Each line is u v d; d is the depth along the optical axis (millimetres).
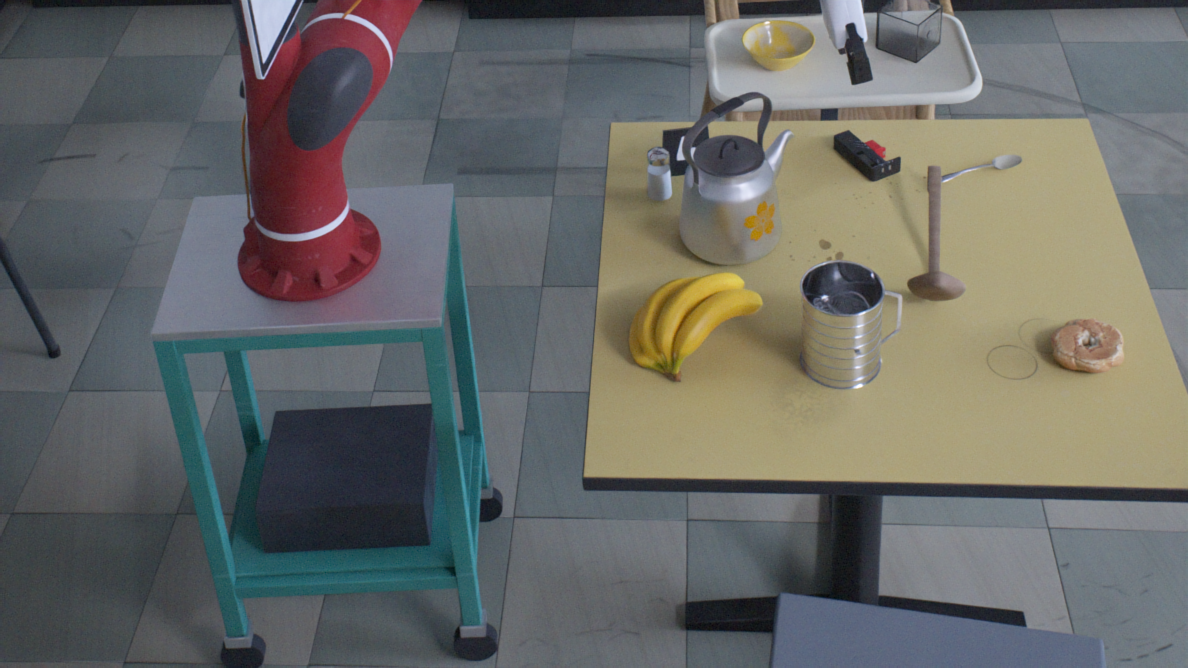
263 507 2543
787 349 2161
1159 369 2089
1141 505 2833
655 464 2006
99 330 3399
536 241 3546
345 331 2284
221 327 2283
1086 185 2414
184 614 2772
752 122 2606
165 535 2920
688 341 2087
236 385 2719
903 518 2839
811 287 2120
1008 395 2066
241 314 2304
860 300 2134
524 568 2802
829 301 2141
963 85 2649
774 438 2030
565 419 3090
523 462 3005
